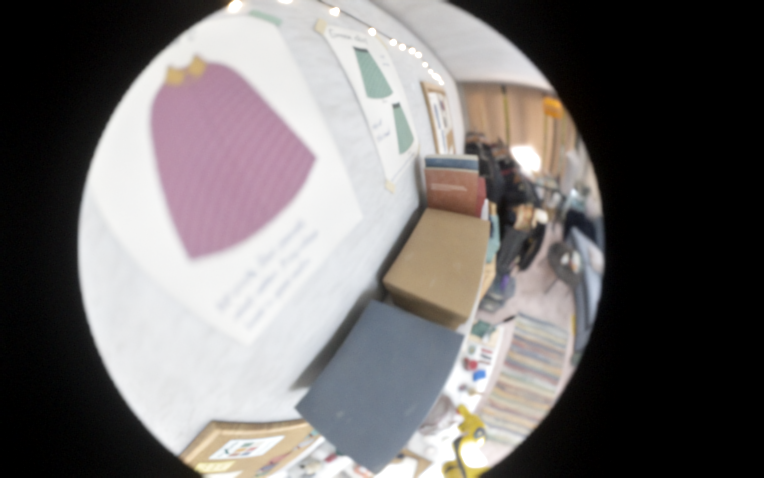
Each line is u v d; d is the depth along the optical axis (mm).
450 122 677
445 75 724
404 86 246
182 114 52
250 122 93
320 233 173
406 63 238
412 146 308
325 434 117
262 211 123
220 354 111
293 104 111
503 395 632
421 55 311
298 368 196
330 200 173
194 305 91
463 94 1676
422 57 319
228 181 97
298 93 110
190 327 89
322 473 268
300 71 102
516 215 875
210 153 80
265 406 159
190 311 88
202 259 94
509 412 443
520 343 874
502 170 1432
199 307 94
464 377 660
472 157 228
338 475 368
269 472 167
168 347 70
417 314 277
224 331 112
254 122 95
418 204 392
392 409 123
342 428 120
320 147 145
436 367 139
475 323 802
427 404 111
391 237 306
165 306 72
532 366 601
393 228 305
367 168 211
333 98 140
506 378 739
